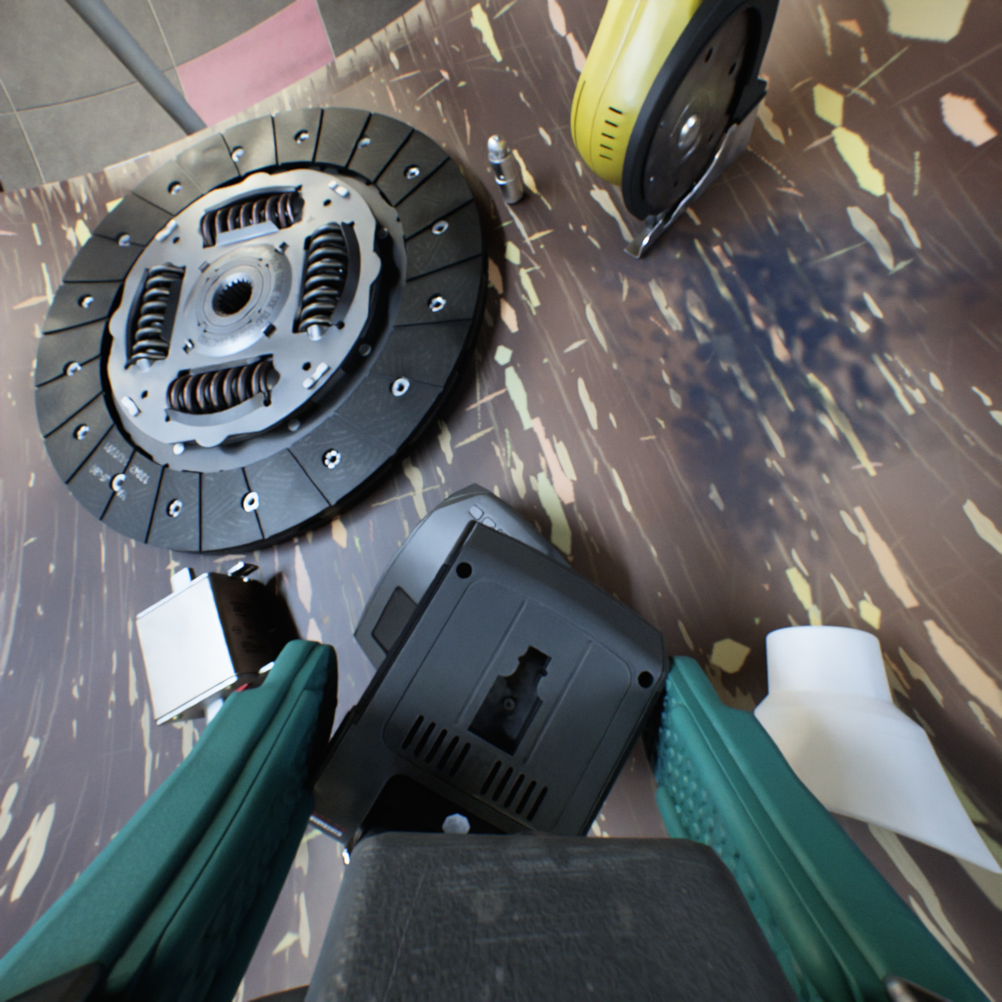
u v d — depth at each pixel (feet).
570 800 0.391
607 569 0.716
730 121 0.764
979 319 0.685
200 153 1.116
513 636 0.403
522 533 0.621
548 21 1.031
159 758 0.810
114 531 0.962
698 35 0.587
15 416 1.107
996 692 0.581
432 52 1.098
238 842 0.253
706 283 0.792
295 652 0.404
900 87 0.800
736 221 0.810
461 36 1.086
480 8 1.088
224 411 0.864
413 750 0.383
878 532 0.644
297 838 0.337
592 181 0.901
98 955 0.219
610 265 0.845
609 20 0.653
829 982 0.232
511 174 0.871
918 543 0.630
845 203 0.773
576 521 0.745
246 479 0.855
